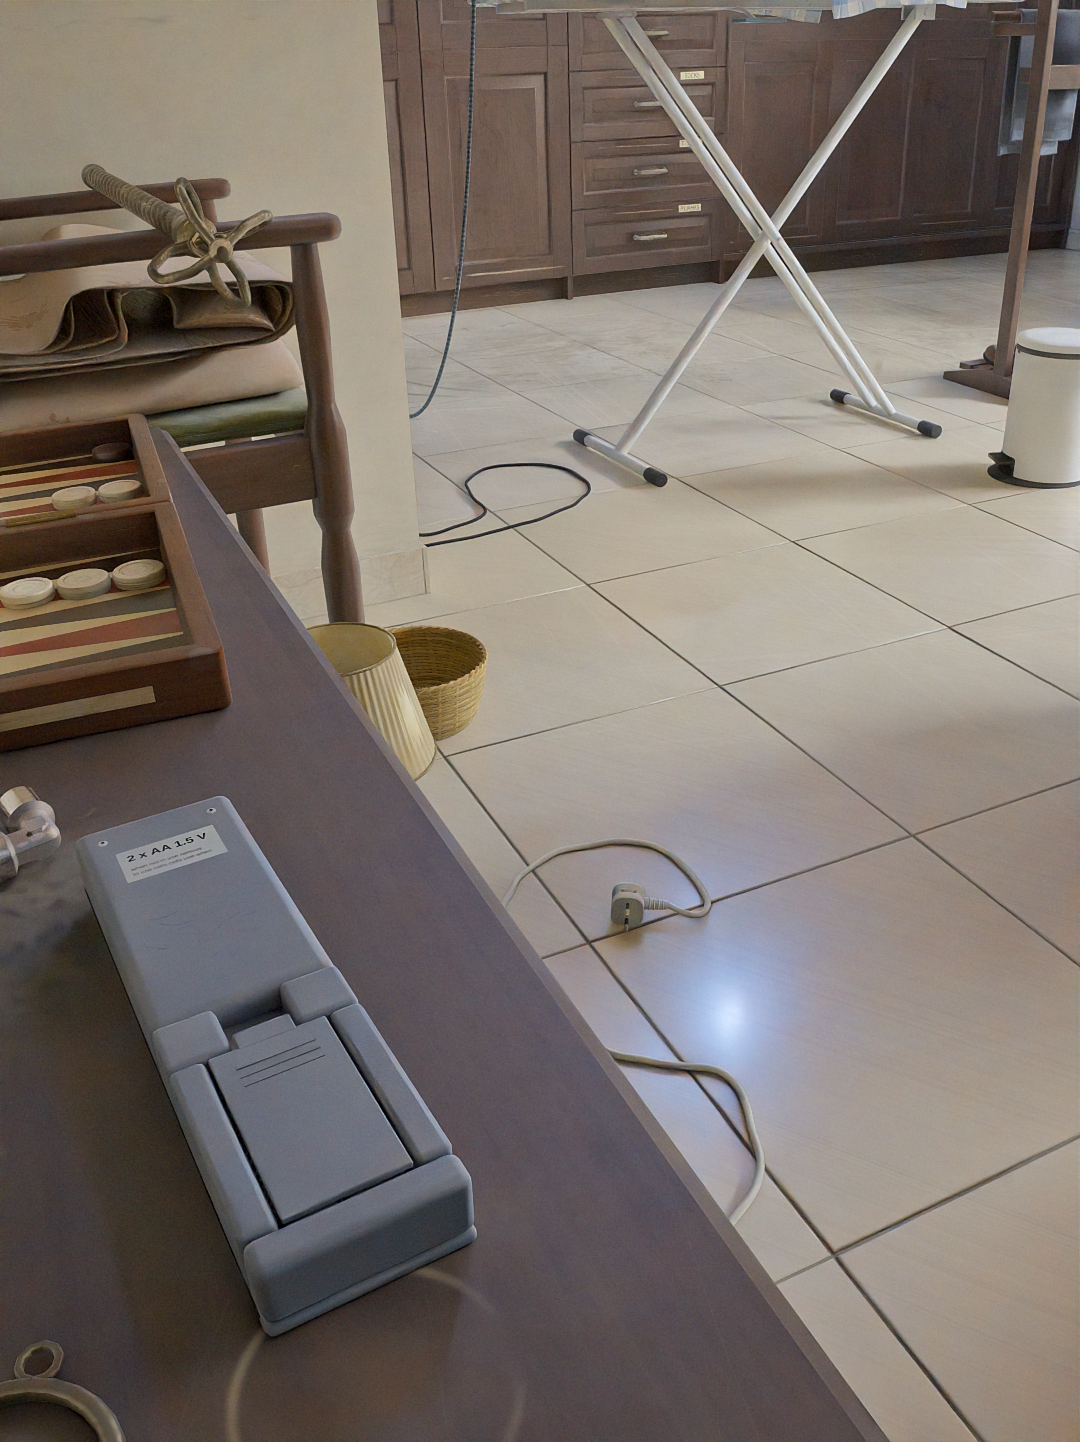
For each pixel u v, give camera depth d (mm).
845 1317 839
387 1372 243
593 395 3052
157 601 579
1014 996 1117
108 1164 292
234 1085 283
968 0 2471
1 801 412
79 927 374
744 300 4106
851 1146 973
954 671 1689
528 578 2026
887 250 4672
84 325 1208
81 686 468
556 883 1294
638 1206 278
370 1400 238
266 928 332
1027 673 1678
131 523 633
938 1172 946
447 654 1668
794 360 3324
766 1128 993
